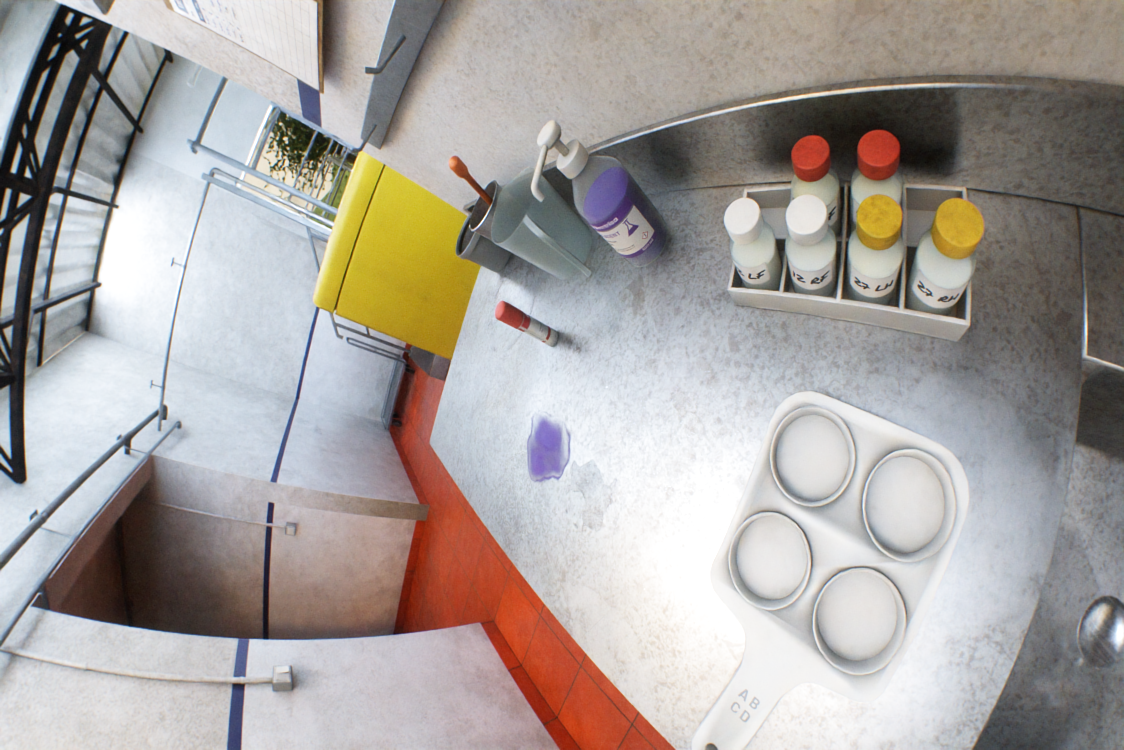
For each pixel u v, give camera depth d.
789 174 0.260
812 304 0.224
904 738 0.108
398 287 1.544
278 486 1.848
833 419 0.206
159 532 1.260
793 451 0.232
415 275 1.556
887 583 0.148
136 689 0.407
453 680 1.244
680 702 0.245
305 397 3.386
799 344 0.246
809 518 0.202
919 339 0.166
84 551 0.562
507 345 0.617
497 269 0.706
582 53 0.256
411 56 0.295
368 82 0.371
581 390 0.444
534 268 0.605
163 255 1.974
